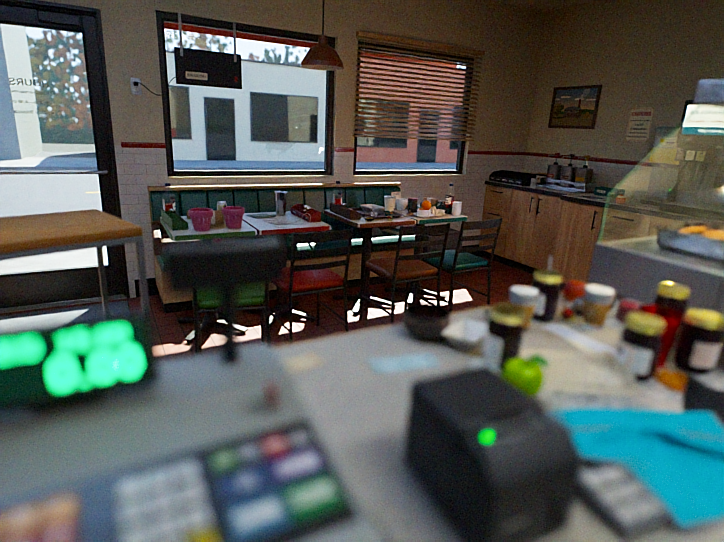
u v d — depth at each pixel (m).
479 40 4.706
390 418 0.834
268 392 0.560
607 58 4.484
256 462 0.491
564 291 1.472
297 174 4.205
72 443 0.486
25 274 3.415
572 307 1.392
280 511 0.438
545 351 1.102
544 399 0.914
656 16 4.065
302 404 0.581
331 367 1.001
